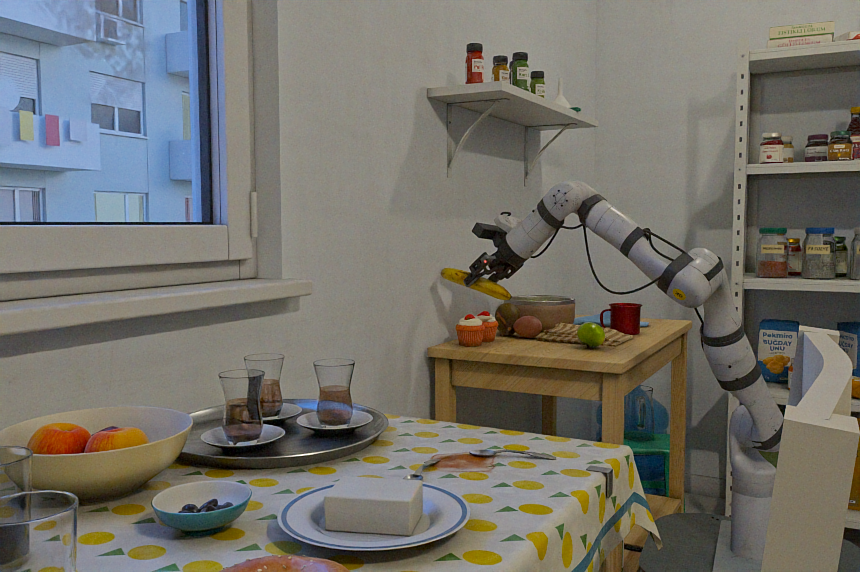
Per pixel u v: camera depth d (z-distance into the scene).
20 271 1.014
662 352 2.128
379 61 1.695
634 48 3.025
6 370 0.965
